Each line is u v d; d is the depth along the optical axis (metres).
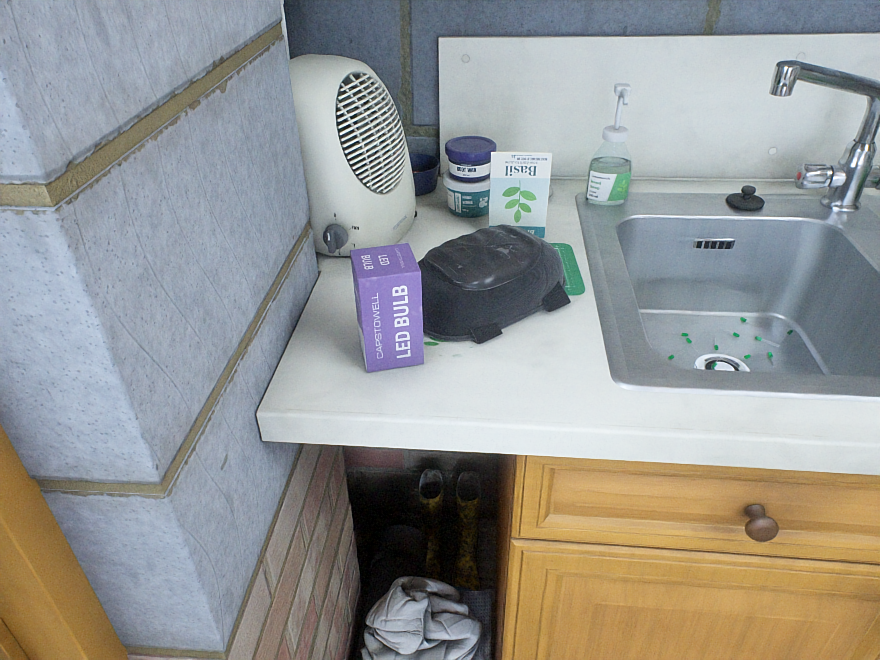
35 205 0.347
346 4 0.995
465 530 1.473
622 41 0.979
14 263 0.366
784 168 1.067
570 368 0.692
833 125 1.023
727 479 0.678
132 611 0.570
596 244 0.909
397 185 0.909
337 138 0.796
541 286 0.764
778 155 1.056
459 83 1.034
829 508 0.679
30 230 0.353
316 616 0.935
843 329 0.903
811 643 0.816
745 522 0.710
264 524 0.690
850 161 0.947
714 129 1.041
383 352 0.679
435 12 0.990
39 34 0.330
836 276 0.933
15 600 0.507
